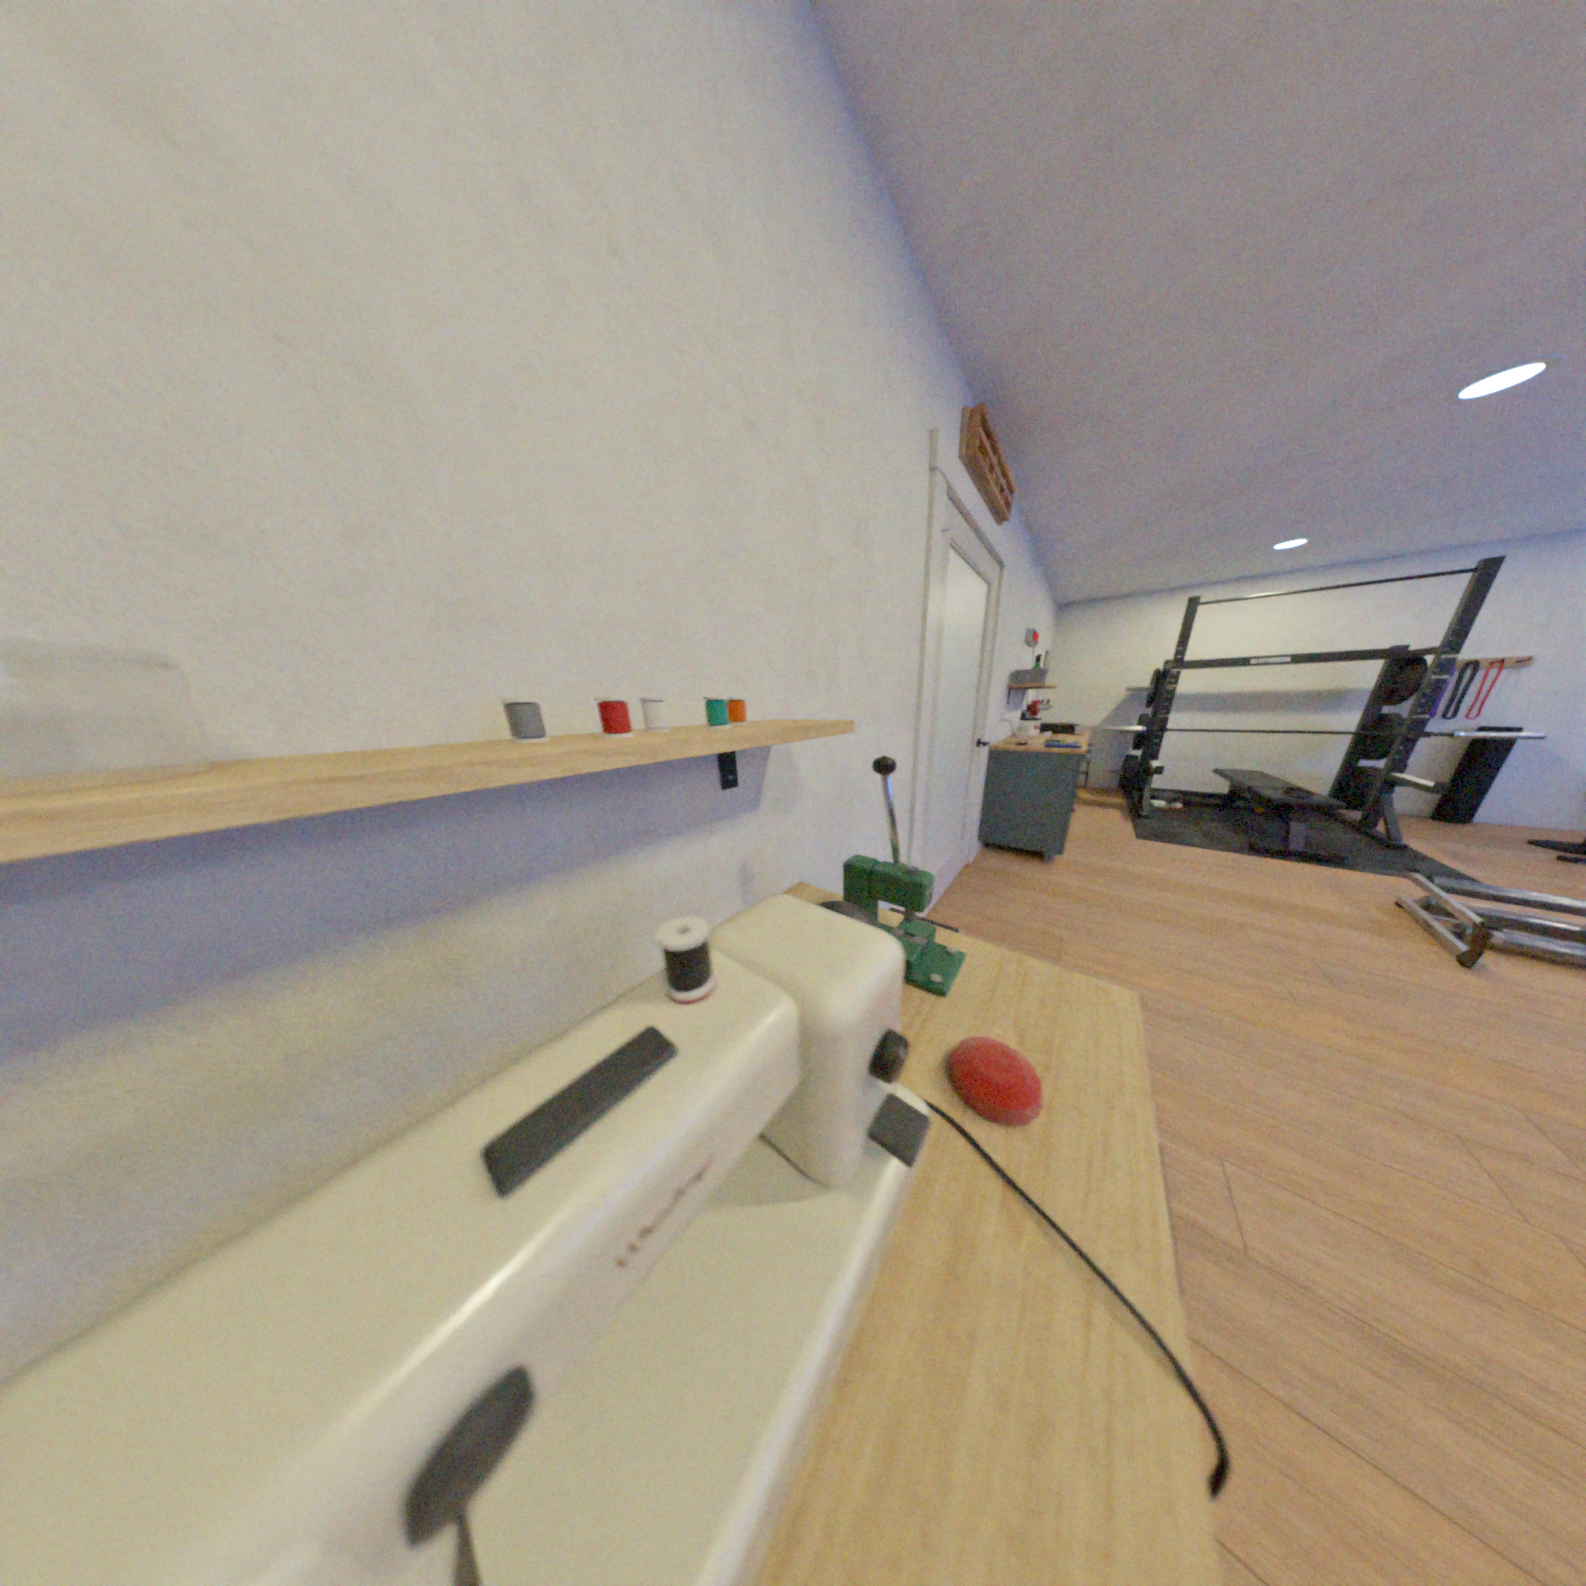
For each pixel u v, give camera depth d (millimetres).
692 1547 145
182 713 231
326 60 234
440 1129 148
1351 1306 595
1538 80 573
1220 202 707
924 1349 223
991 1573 166
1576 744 2422
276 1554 77
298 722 265
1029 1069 363
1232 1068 975
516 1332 107
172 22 198
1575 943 1361
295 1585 77
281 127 226
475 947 369
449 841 341
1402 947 1413
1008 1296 242
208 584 231
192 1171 260
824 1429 199
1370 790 2647
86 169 188
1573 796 2473
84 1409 90
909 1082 379
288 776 173
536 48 304
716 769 577
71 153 185
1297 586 2898
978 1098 344
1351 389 1156
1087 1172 304
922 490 981
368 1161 139
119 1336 100
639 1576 141
